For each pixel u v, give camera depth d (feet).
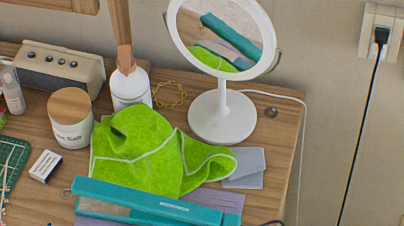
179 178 4.713
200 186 4.782
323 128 5.600
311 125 5.606
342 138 5.637
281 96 5.147
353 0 4.605
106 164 4.866
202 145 4.911
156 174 4.641
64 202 4.739
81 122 4.783
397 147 5.567
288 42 5.012
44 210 4.708
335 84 5.212
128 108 4.727
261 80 5.359
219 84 4.801
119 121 4.741
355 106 5.334
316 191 6.234
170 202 4.489
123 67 4.496
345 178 6.007
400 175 5.814
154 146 4.633
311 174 6.070
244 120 5.009
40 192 4.785
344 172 5.950
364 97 5.242
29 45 5.189
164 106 5.151
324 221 6.551
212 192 4.743
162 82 5.266
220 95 4.878
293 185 6.244
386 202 6.128
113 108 5.158
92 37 5.425
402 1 4.515
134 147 4.665
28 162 4.920
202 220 4.457
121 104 4.803
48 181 4.832
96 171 4.840
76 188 4.446
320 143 5.742
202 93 5.211
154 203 4.470
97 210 4.611
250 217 4.643
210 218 4.471
